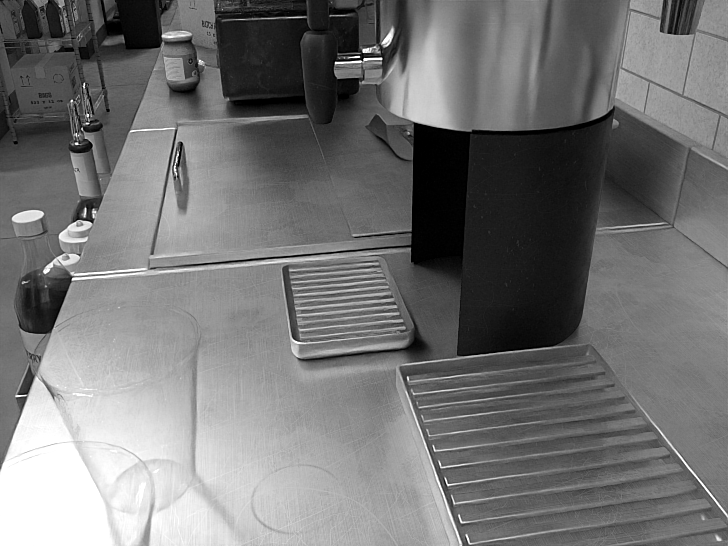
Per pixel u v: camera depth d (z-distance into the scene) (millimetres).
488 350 619
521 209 556
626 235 835
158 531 460
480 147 534
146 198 950
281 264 781
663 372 602
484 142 531
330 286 700
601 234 844
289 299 710
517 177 542
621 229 850
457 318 680
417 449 523
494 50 500
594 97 537
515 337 614
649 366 610
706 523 434
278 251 793
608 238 829
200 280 751
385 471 504
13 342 2282
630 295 714
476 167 542
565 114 528
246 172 1011
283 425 548
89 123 1131
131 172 1037
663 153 858
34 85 3978
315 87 572
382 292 685
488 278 585
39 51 5365
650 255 790
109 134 4188
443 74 521
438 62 519
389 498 482
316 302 706
